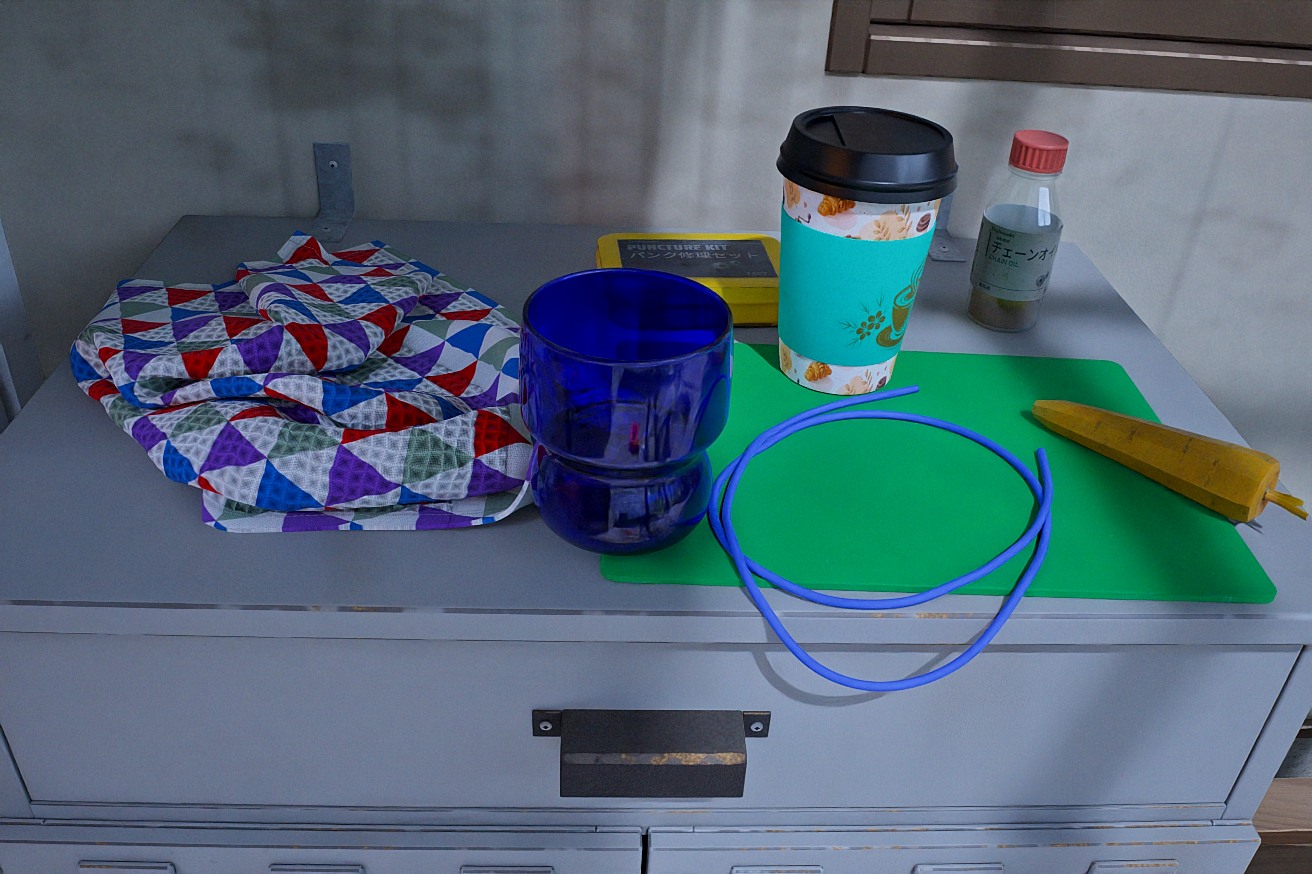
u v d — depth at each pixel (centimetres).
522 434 50.3
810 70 73.6
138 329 58.0
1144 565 48.0
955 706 49.9
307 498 47.3
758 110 75.0
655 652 47.3
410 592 44.8
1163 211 80.0
